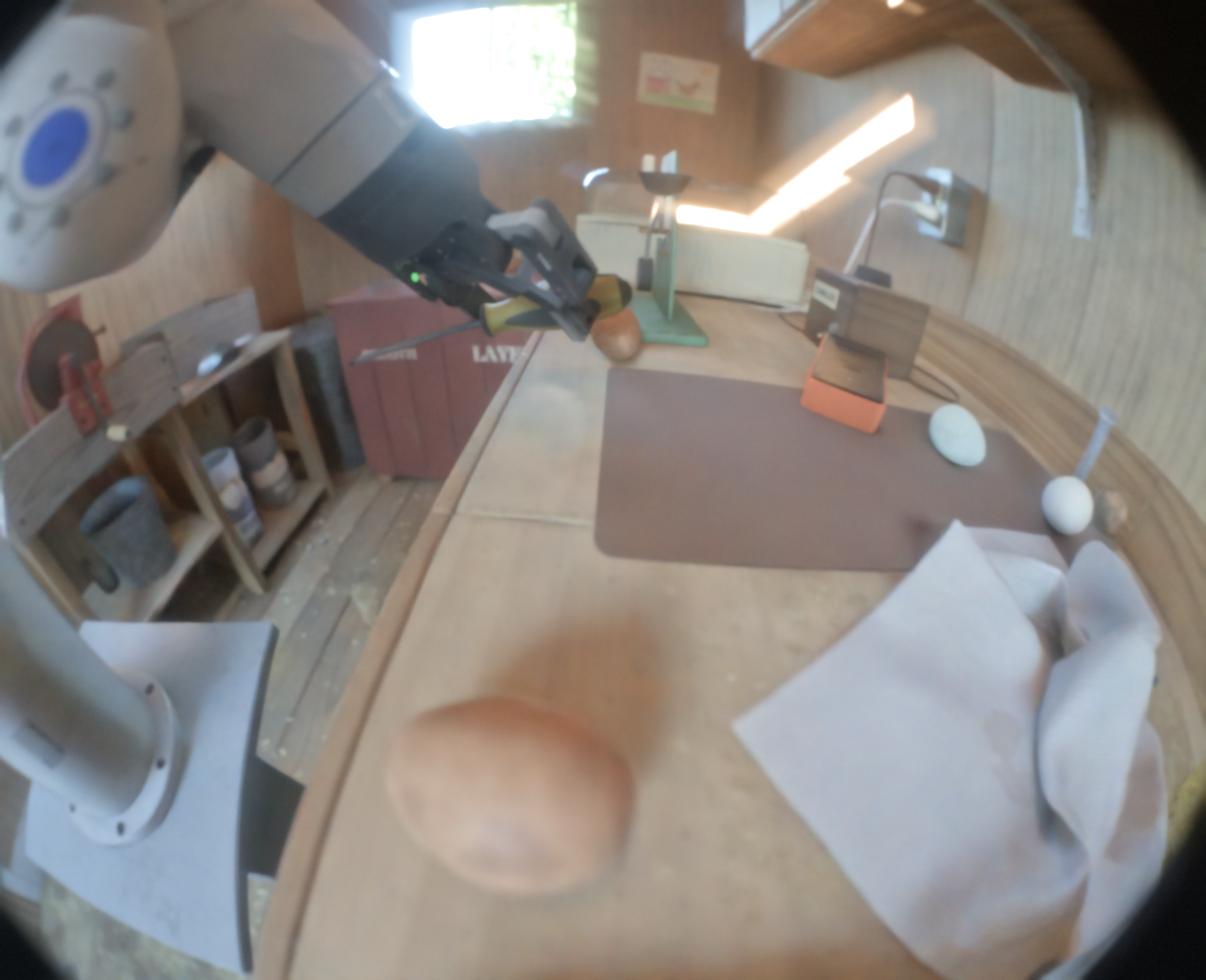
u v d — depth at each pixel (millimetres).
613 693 123
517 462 223
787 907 65
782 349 414
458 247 192
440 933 63
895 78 361
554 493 203
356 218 145
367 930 59
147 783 113
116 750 101
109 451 546
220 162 904
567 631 142
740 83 990
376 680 122
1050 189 175
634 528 180
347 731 106
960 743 89
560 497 201
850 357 299
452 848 59
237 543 1028
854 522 185
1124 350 142
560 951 61
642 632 142
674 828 89
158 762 126
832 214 729
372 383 1367
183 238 890
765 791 95
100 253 51
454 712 81
